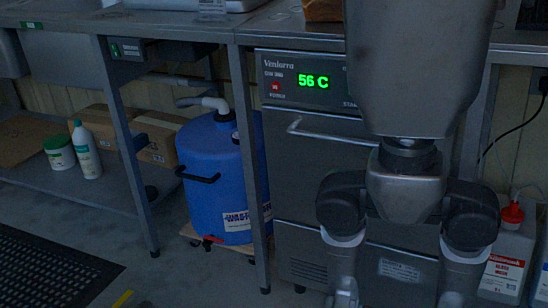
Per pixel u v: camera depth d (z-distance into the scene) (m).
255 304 1.583
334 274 1.013
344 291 1.045
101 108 2.299
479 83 0.672
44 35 1.558
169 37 1.244
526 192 1.631
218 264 1.763
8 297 1.708
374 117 0.735
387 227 1.221
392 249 1.260
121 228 2.003
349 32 0.683
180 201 2.135
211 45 1.559
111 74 1.464
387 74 0.690
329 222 0.899
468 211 0.797
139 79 1.886
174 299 1.634
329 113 1.144
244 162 1.361
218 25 1.174
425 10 0.627
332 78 1.086
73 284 1.733
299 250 1.424
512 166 1.610
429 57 0.659
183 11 1.336
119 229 1.998
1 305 1.681
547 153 1.536
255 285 1.656
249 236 1.685
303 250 1.416
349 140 1.093
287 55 1.114
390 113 0.724
